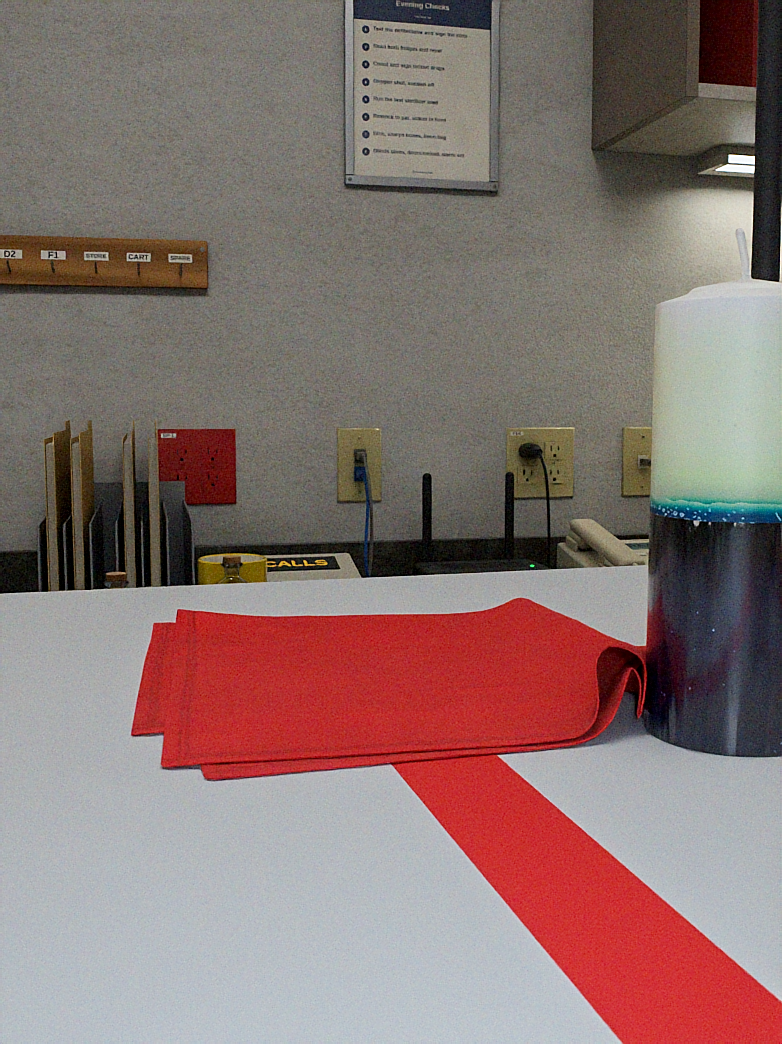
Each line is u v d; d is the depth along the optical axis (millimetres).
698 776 314
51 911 229
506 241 1684
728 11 1481
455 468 1704
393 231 1642
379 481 1674
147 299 1572
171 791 302
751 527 323
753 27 1422
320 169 1608
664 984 200
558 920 225
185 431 1599
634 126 1552
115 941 217
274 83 1579
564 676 415
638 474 1771
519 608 525
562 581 670
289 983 201
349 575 1469
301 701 380
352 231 1628
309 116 1596
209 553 1612
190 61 1549
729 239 1768
